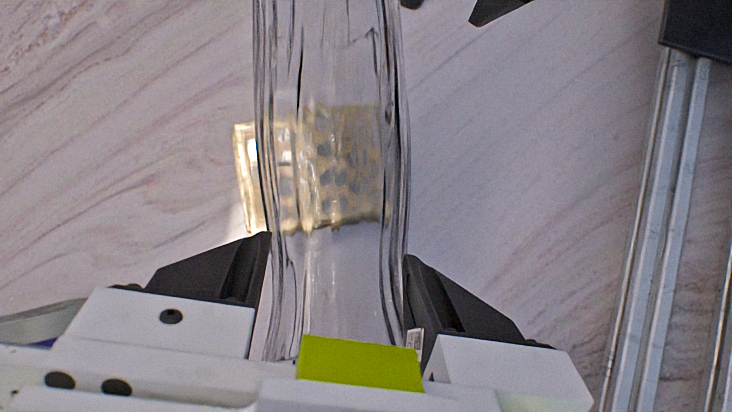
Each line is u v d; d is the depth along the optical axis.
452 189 0.411
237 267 0.173
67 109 0.408
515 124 0.421
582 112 0.425
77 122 0.407
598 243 0.409
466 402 0.128
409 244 0.403
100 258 0.392
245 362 0.123
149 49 0.418
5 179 0.398
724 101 0.432
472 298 0.183
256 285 0.158
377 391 0.111
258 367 0.122
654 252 0.378
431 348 0.155
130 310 0.130
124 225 0.396
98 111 0.409
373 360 0.119
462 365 0.142
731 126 0.428
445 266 0.401
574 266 0.405
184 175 0.404
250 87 0.417
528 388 0.139
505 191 0.412
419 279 0.189
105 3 0.423
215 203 0.401
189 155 0.406
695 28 0.401
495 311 0.177
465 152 0.416
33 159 0.401
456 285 0.191
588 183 0.416
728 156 0.424
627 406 0.361
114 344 0.118
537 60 0.430
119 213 0.397
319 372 0.112
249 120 0.412
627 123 0.425
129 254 0.393
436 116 0.419
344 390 0.109
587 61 0.432
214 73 0.417
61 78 0.412
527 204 0.411
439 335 0.151
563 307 0.400
